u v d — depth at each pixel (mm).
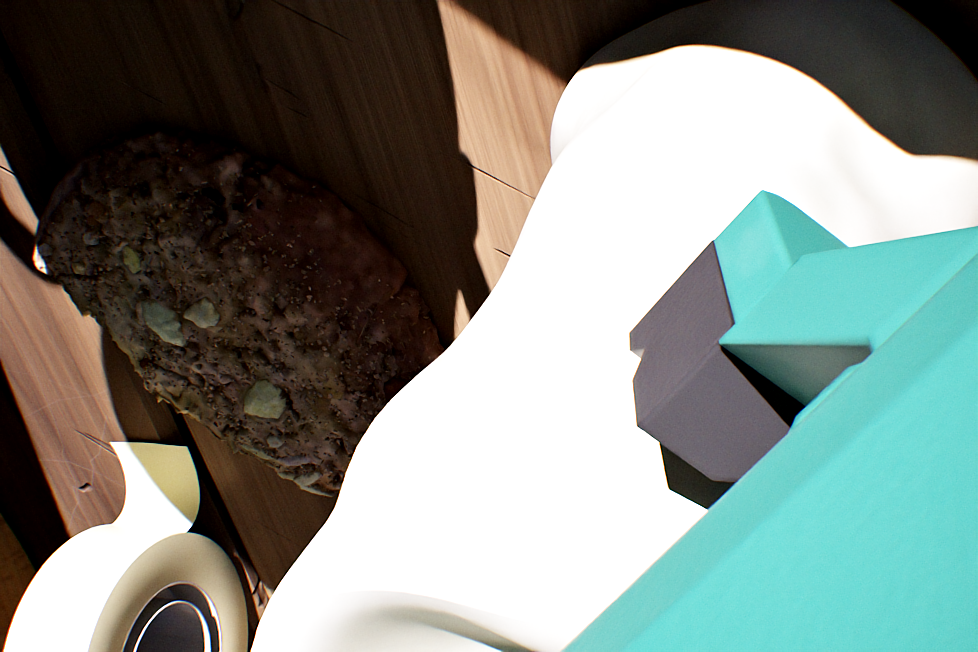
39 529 298
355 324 215
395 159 206
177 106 216
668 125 144
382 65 197
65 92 223
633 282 115
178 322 224
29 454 283
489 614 87
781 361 73
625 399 100
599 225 125
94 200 222
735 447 83
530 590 85
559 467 93
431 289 218
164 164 215
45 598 244
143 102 218
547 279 118
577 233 124
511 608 86
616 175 136
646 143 142
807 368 71
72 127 227
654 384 84
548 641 86
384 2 191
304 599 95
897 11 159
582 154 142
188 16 205
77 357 259
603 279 116
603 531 88
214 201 212
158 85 215
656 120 145
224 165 210
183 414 258
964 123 156
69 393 267
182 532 261
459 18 188
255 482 261
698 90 149
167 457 266
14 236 247
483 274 212
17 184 239
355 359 217
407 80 197
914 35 157
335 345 217
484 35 188
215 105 213
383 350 216
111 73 217
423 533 89
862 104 150
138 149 216
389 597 92
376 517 93
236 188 212
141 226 218
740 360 80
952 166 152
